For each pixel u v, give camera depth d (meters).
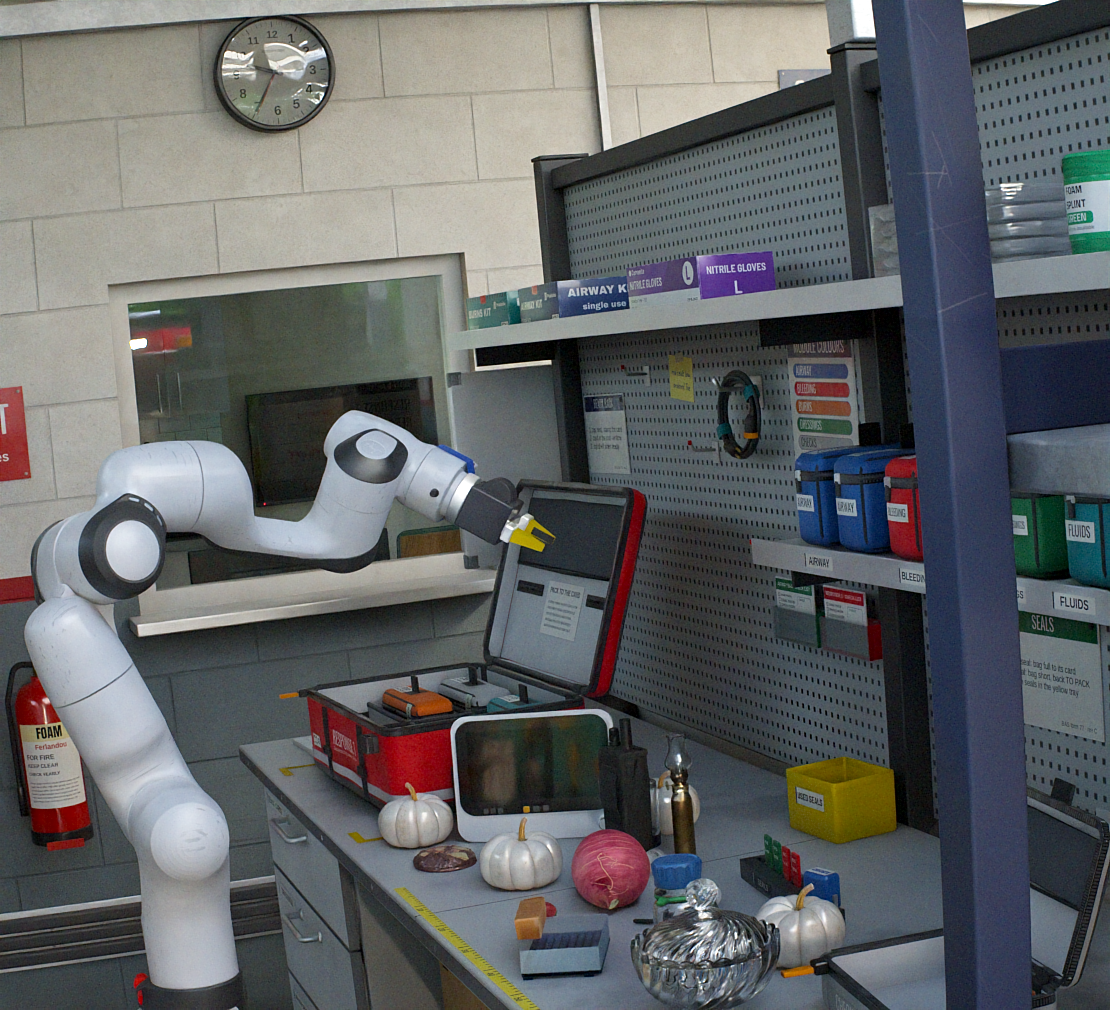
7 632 4.374
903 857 2.401
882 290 2.061
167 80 4.441
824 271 2.705
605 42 4.813
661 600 3.447
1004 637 1.042
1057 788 1.793
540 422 3.744
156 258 4.456
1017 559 1.925
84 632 2.107
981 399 1.030
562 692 3.002
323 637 4.637
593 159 3.454
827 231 2.681
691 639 3.333
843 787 2.496
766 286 2.690
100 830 4.467
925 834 2.498
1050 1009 1.666
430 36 4.656
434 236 4.685
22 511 4.375
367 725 2.894
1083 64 2.038
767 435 2.950
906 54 1.012
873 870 2.359
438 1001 3.001
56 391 4.390
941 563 1.046
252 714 4.585
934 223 1.016
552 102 4.772
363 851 2.701
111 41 4.389
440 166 4.682
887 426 2.519
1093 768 2.187
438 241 4.689
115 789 2.184
